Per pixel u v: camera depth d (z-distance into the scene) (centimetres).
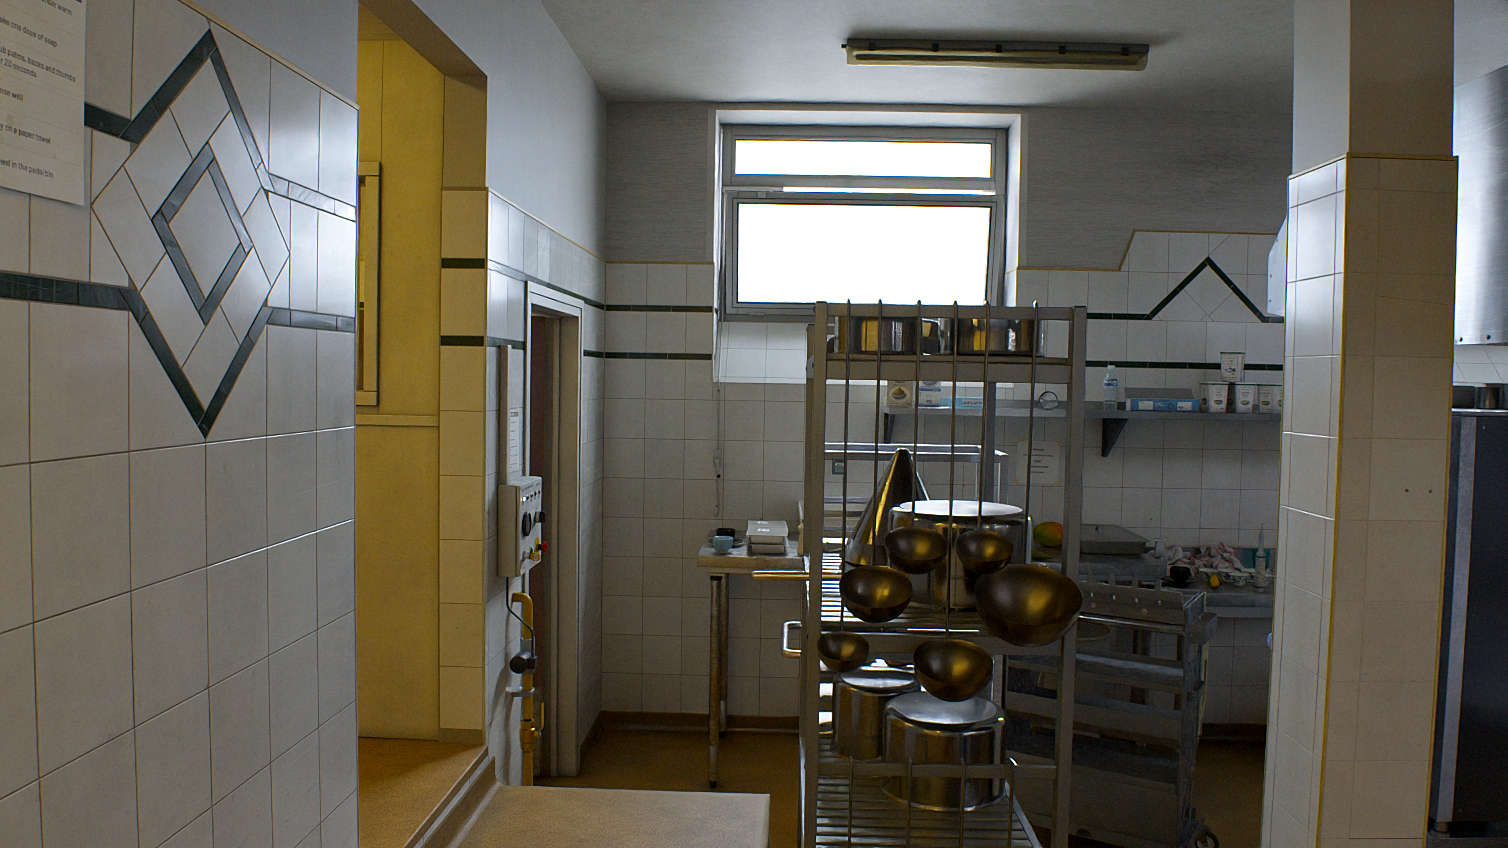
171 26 151.5
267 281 183.5
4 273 119.4
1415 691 248.9
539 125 383.4
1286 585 272.8
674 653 528.7
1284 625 273.2
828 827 230.4
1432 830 258.9
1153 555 499.5
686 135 519.7
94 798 136.8
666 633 528.4
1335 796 250.4
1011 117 520.8
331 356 210.7
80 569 134.2
